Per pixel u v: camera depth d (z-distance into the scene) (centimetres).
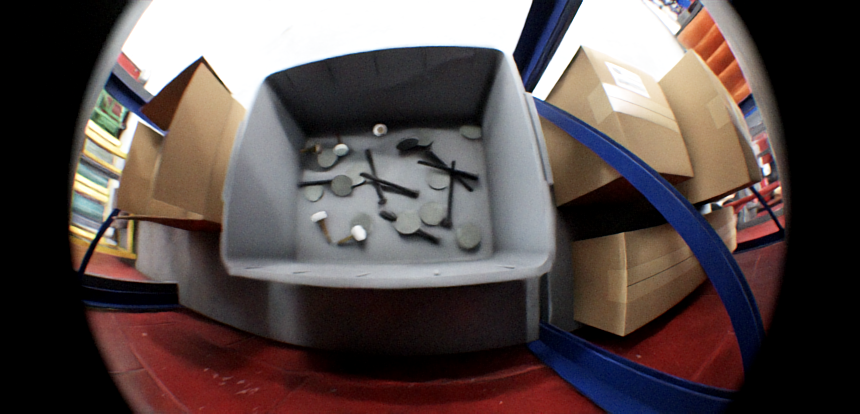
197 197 20.9
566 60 63.4
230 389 13.6
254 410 12.0
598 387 14.4
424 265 31.0
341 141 40.7
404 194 38.4
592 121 25.7
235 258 21.1
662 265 22.0
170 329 18.4
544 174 21.8
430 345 33.1
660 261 22.2
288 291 34.6
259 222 26.9
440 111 40.4
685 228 9.1
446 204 38.0
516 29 66.4
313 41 64.7
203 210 22.1
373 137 40.8
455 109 39.9
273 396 16.2
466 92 35.4
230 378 15.9
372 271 24.6
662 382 7.1
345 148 38.5
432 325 33.9
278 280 19.1
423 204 38.0
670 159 19.6
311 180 38.9
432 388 23.7
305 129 40.2
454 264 30.2
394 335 33.4
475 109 39.9
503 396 19.8
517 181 27.0
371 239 36.6
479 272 20.0
